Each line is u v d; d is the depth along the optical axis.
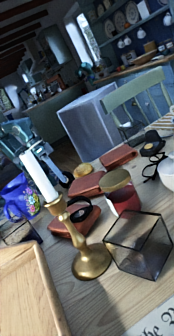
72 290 0.411
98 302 0.365
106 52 3.153
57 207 0.388
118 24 2.761
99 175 0.707
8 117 10.186
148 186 0.593
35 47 5.912
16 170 4.462
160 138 0.744
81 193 0.678
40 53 5.528
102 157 0.826
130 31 2.685
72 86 4.526
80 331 0.333
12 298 0.445
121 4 2.485
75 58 4.394
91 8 2.960
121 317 0.325
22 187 0.687
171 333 0.273
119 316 0.328
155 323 0.289
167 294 0.325
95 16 2.939
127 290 0.362
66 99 4.549
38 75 6.843
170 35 2.224
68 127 2.269
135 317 0.316
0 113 9.156
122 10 2.584
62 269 0.471
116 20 2.759
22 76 9.588
